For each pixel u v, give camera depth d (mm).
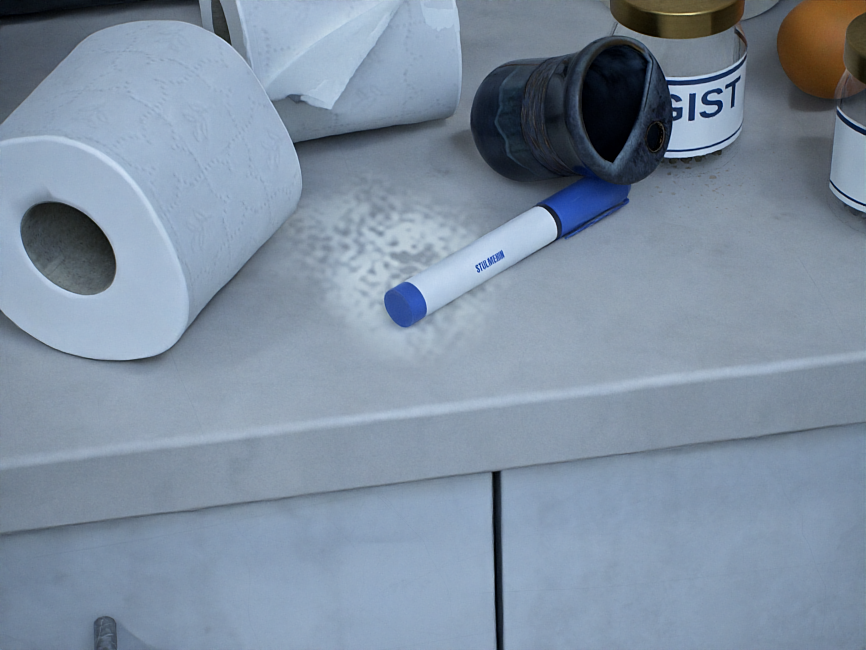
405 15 882
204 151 774
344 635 865
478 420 777
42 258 787
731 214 874
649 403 786
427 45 890
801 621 906
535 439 788
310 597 849
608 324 811
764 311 815
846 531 876
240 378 790
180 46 794
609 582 872
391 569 847
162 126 760
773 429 804
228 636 855
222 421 769
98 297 779
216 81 791
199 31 804
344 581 846
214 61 796
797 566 884
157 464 765
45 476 760
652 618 889
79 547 812
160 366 799
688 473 841
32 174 755
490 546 848
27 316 801
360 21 874
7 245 782
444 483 823
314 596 849
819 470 852
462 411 774
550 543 852
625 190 874
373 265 851
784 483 853
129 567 823
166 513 782
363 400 776
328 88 849
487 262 827
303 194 899
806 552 880
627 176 844
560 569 862
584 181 867
